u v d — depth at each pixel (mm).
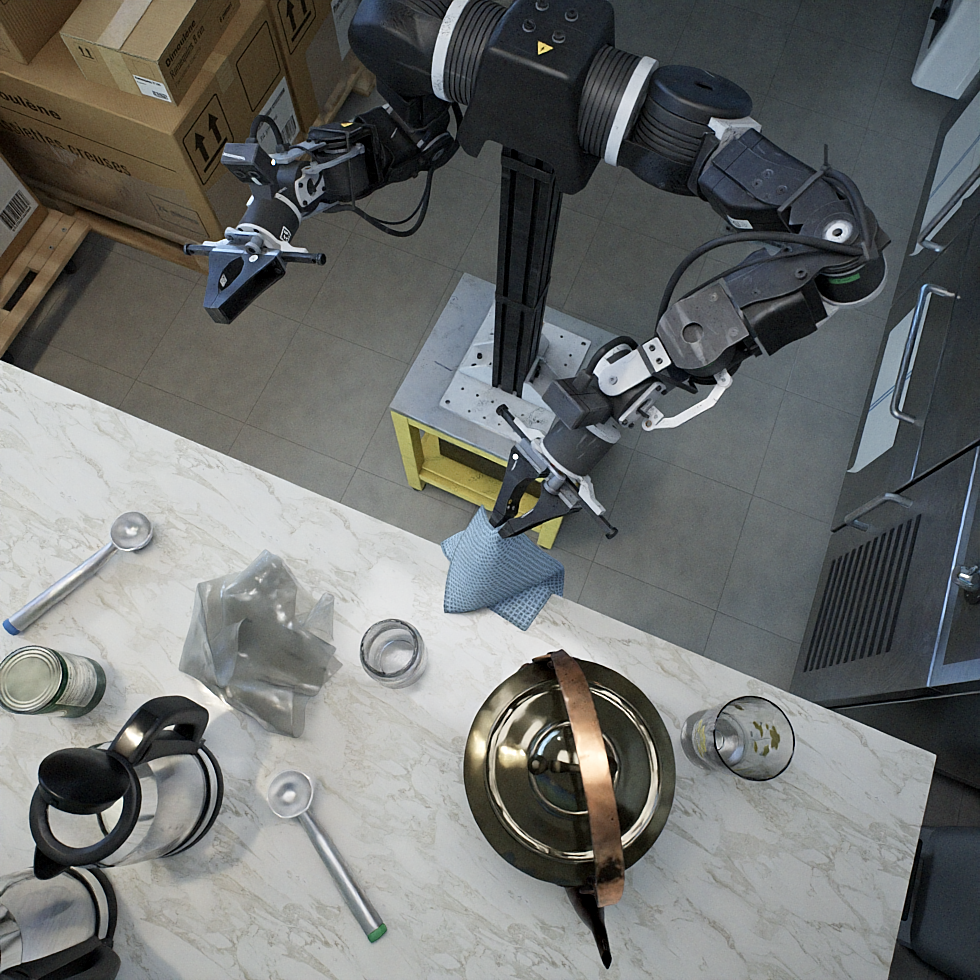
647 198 2184
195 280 2060
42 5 1566
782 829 918
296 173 887
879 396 1721
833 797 931
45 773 670
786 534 1872
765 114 2294
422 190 2173
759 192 694
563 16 746
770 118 2290
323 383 1971
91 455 1048
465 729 945
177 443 1057
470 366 1426
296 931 870
